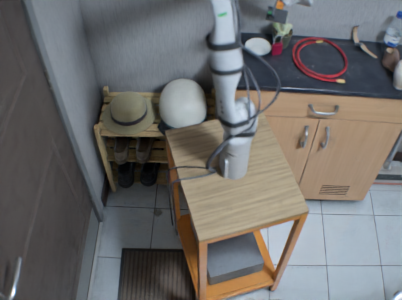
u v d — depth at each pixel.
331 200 2.462
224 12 1.111
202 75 2.149
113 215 2.430
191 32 1.935
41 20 1.424
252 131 1.407
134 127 2.099
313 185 2.281
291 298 2.159
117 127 2.100
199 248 1.511
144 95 2.224
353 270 2.229
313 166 2.144
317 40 1.845
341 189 2.299
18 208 1.337
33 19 1.332
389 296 2.142
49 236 1.621
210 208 1.525
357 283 2.189
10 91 1.241
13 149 1.287
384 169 2.490
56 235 1.700
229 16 1.127
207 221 1.498
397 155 2.547
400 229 2.350
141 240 2.347
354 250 2.291
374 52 1.830
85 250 2.117
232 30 1.155
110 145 2.308
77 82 1.886
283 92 1.746
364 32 1.857
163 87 2.230
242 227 1.484
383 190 2.489
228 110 1.303
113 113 2.071
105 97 2.222
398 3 1.708
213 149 1.660
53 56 1.571
